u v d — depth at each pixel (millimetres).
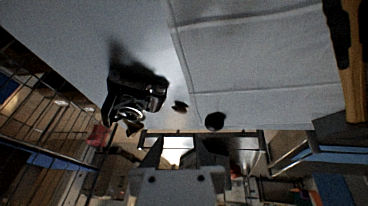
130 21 218
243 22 203
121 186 3562
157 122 481
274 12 190
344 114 334
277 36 215
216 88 320
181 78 306
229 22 205
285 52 234
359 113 291
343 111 338
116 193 3453
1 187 608
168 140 605
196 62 268
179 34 227
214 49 242
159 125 498
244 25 206
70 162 851
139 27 224
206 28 215
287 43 222
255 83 296
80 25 230
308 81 279
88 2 201
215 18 202
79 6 207
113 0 196
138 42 245
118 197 3516
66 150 3477
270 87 301
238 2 184
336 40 185
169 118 451
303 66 252
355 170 691
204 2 188
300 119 387
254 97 332
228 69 274
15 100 2276
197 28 216
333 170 726
